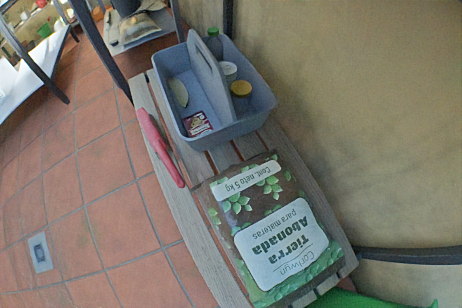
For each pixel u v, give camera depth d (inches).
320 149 20.08
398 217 11.71
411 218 10.22
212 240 16.84
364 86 11.13
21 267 18.97
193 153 20.08
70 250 22.77
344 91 13.26
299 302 14.35
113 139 30.66
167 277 22.76
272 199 15.24
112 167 28.70
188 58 22.85
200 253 16.34
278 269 12.97
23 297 15.78
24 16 24.30
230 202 14.81
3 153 28.98
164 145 17.81
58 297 18.59
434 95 6.04
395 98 9.01
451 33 3.08
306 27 13.17
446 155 6.30
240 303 14.48
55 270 20.74
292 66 17.91
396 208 11.79
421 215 9.12
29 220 23.58
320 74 14.88
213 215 15.54
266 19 17.17
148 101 22.67
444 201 6.83
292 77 18.87
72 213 25.34
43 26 38.65
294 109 21.50
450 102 5.08
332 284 14.89
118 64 38.38
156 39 41.69
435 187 7.57
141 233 25.01
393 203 12.05
